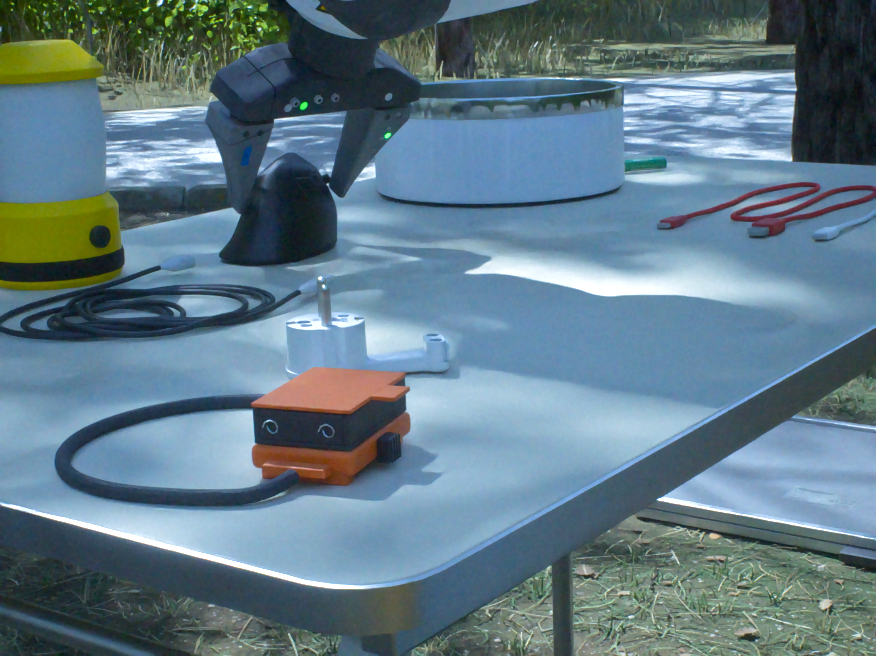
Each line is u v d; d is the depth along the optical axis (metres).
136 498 0.577
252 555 0.523
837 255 0.994
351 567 0.510
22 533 0.581
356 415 0.588
